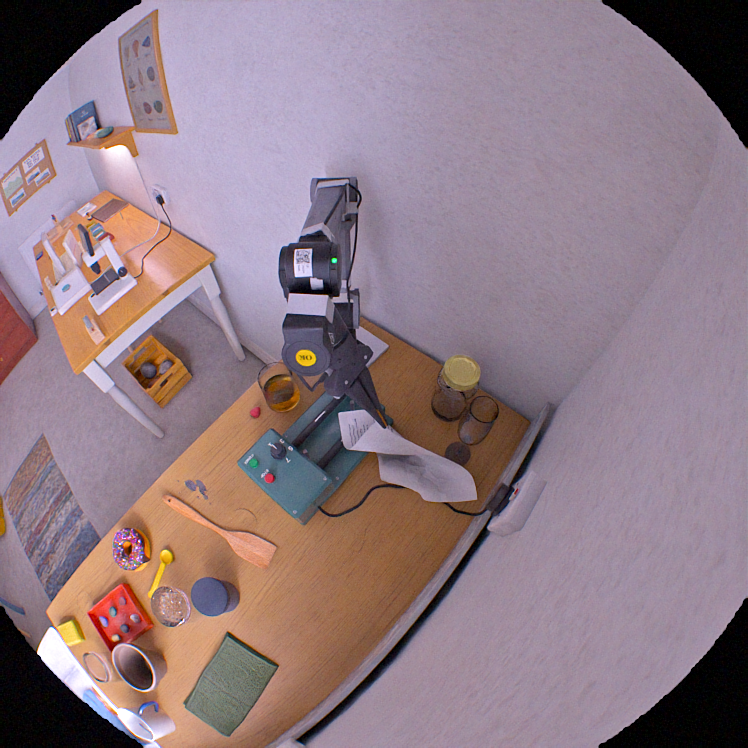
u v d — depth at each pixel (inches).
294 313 15.63
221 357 79.33
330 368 19.46
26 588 41.28
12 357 76.01
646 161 11.71
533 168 16.70
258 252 45.44
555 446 20.98
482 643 9.77
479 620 11.91
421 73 16.04
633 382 12.54
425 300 31.30
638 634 3.63
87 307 48.87
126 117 41.68
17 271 75.86
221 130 31.02
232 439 30.44
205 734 14.69
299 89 21.81
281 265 15.51
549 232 18.99
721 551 2.93
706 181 9.54
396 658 18.06
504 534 18.32
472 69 14.13
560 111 13.09
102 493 59.43
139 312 47.68
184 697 16.85
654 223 13.68
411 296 32.17
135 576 22.68
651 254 14.97
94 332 43.57
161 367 74.04
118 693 14.95
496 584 13.59
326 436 29.50
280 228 37.97
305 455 27.35
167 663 18.57
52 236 64.87
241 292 59.97
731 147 5.27
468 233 23.25
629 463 8.98
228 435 30.65
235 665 19.21
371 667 17.28
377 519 26.73
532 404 30.93
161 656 18.64
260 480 24.71
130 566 21.81
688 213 11.67
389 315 36.49
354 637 21.42
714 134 6.98
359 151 23.66
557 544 10.59
